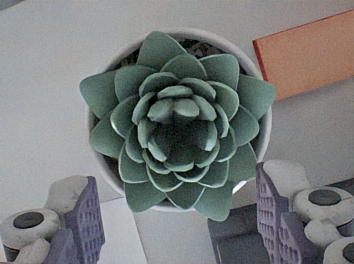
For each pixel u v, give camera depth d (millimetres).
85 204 126
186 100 177
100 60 271
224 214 201
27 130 274
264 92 196
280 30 270
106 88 198
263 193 130
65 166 275
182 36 205
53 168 275
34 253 100
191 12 269
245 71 207
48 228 110
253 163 196
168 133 189
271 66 259
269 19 269
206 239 278
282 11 269
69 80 272
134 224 277
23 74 272
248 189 276
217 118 181
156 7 269
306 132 274
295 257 94
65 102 273
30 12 269
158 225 278
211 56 194
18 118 273
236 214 263
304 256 92
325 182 276
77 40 270
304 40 258
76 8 269
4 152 275
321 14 269
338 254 88
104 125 196
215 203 202
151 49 194
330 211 104
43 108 273
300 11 269
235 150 183
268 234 124
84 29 270
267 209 126
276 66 259
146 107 181
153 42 193
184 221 278
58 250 101
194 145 190
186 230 278
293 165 131
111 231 277
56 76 272
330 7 269
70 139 274
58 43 270
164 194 202
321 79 259
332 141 274
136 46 205
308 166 275
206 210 202
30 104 273
